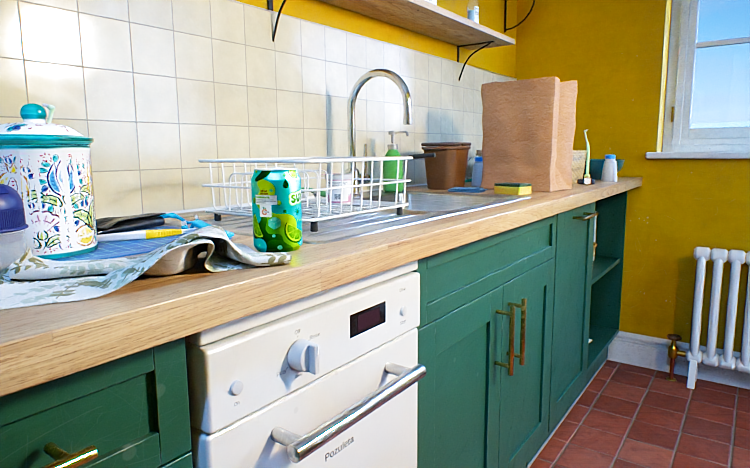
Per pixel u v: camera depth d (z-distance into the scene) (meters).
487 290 1.180
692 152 2.271
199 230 0.647
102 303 0.480
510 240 1.291
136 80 1.084
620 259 2.502
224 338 0.592
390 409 0.865
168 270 0.568
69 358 0.419
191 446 0.590
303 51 1.465
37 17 0.930
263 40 1.347
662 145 2.502
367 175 1.578
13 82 0.908
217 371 0.568
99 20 1.016
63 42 0.967
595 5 2.459
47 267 0.557
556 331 1.637
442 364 1.047
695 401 2.161
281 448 0.664
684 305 2.386
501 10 2.527
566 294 1.725
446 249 0.921
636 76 2.393
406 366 0.896
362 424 0.803
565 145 1.700
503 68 2.597
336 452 0.756
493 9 2.454
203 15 1.200
